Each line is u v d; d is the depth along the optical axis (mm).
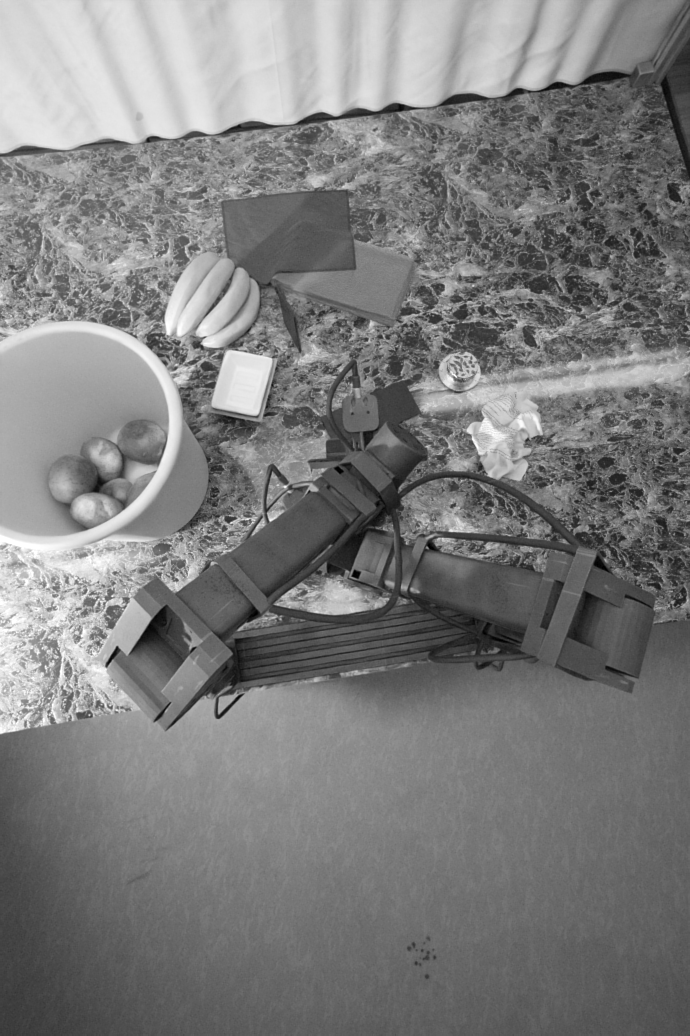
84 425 795
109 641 383
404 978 1430
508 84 999
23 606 810
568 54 979
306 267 914
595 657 375
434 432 874
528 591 395
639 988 1433
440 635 776
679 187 978
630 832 1508
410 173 982
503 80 988
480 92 1016
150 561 826
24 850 1489
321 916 1458
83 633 802
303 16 841
